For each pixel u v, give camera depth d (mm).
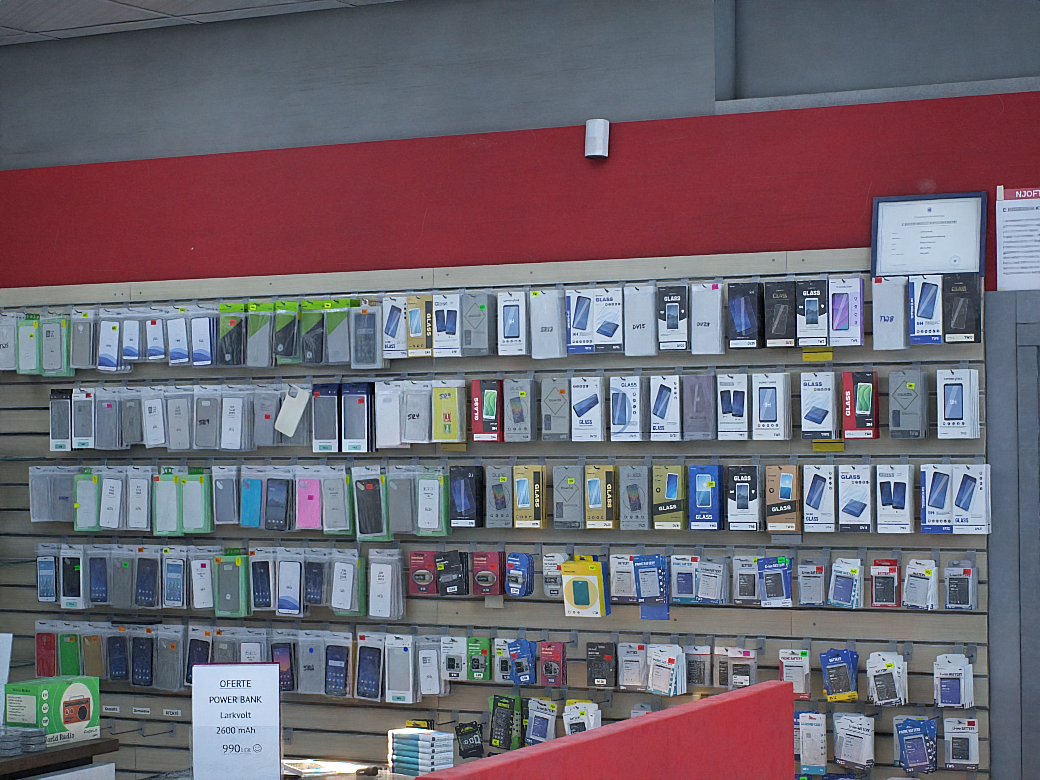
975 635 6468
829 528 6580
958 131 6517
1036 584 6397
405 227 7348
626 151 6993
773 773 2627
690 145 6896
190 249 7731
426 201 7313
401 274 7331
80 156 8122
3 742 6152
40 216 8026
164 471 7642
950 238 6501
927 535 6533
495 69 7360
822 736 6518
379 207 7393
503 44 7348
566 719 6826
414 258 7332
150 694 7792
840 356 6655
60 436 7846
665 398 6802
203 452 7679
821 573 6550
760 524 6686
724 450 6820
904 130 6590
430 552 7146
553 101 7265
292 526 7438
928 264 6519
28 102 8231
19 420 8039
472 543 7215
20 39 8168
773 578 6587
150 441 7667
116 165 7875
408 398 7219
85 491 7787
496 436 7061
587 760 2219
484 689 7187
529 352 7046
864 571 6619
